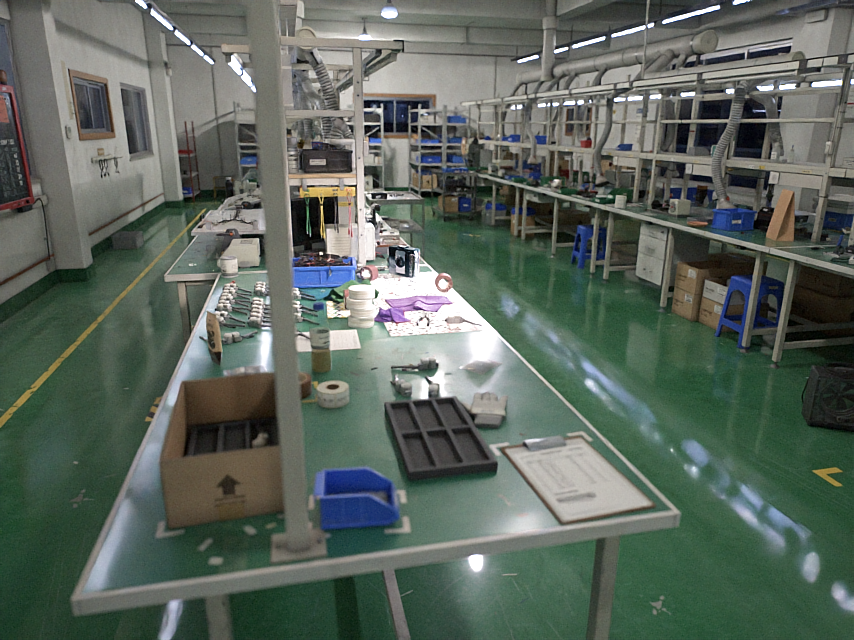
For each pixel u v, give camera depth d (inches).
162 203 454.15
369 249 139.47
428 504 50.73
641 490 52.92
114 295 228.98
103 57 328.27
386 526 47.91
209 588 42.27
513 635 77.40
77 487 108.12
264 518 48.76
